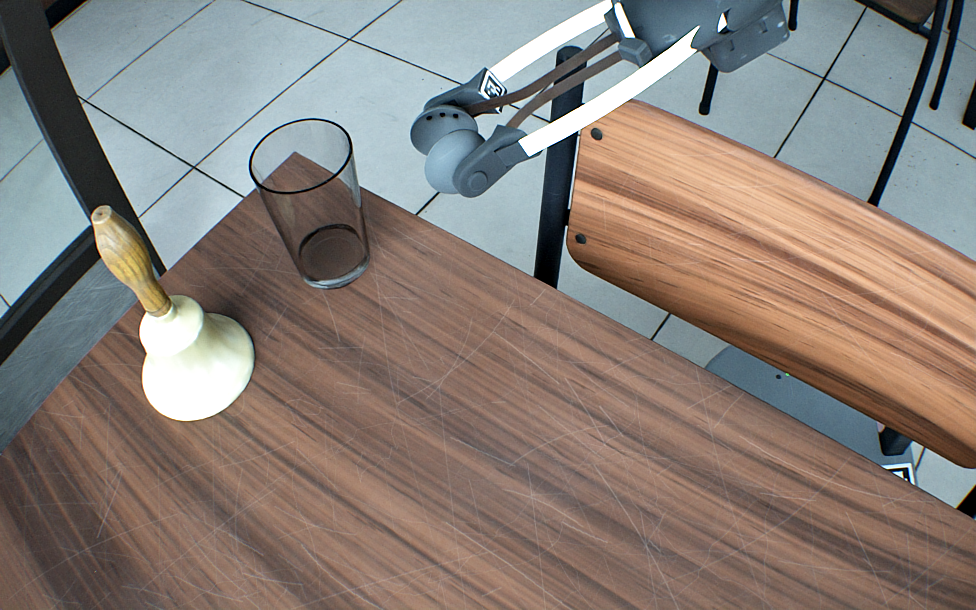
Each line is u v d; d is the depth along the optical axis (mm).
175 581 439
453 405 501
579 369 511
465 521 457
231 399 507
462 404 501
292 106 1809
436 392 507
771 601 417
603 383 504
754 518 447
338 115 1779
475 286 552
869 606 407
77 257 1217
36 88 988
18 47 917
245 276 568
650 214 592
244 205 609
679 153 544
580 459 476
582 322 531
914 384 532
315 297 554
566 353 518
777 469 463
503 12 1975
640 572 434
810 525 441
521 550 445
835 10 1963
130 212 1279
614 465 472
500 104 468
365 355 525
